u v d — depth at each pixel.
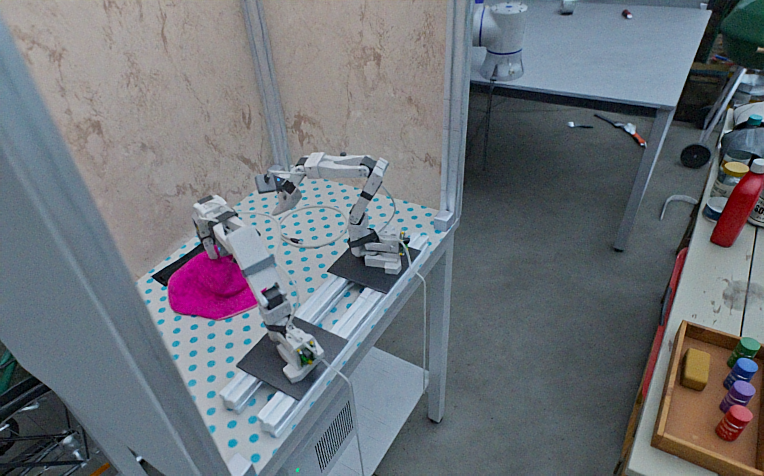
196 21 1.173
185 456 0.672
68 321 0.588
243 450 0.883
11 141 0.380
